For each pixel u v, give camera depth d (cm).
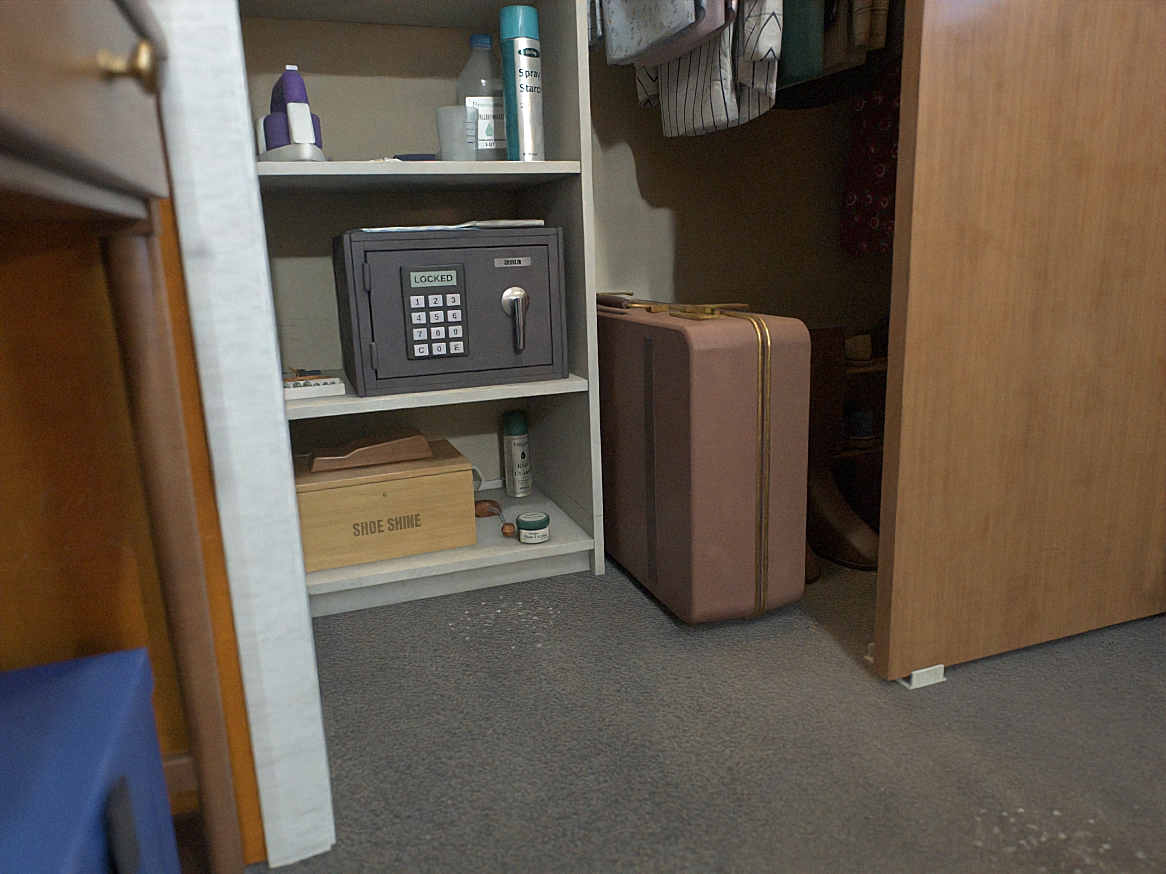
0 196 34.4
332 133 151.9
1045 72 93.3
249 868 78.2
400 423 167.0
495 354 133.1
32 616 67.9
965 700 101.8
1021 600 109.3
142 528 69.4
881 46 126.7
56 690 57.0
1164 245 105.0
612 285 176.5
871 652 112.2
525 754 94.2
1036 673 107.3
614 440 140.0
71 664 60.6
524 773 90.8
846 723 97.9
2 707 55.1
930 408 97.5
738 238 184.3
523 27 127.9
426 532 138.5
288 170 115.0
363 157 154.5
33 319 63.7
